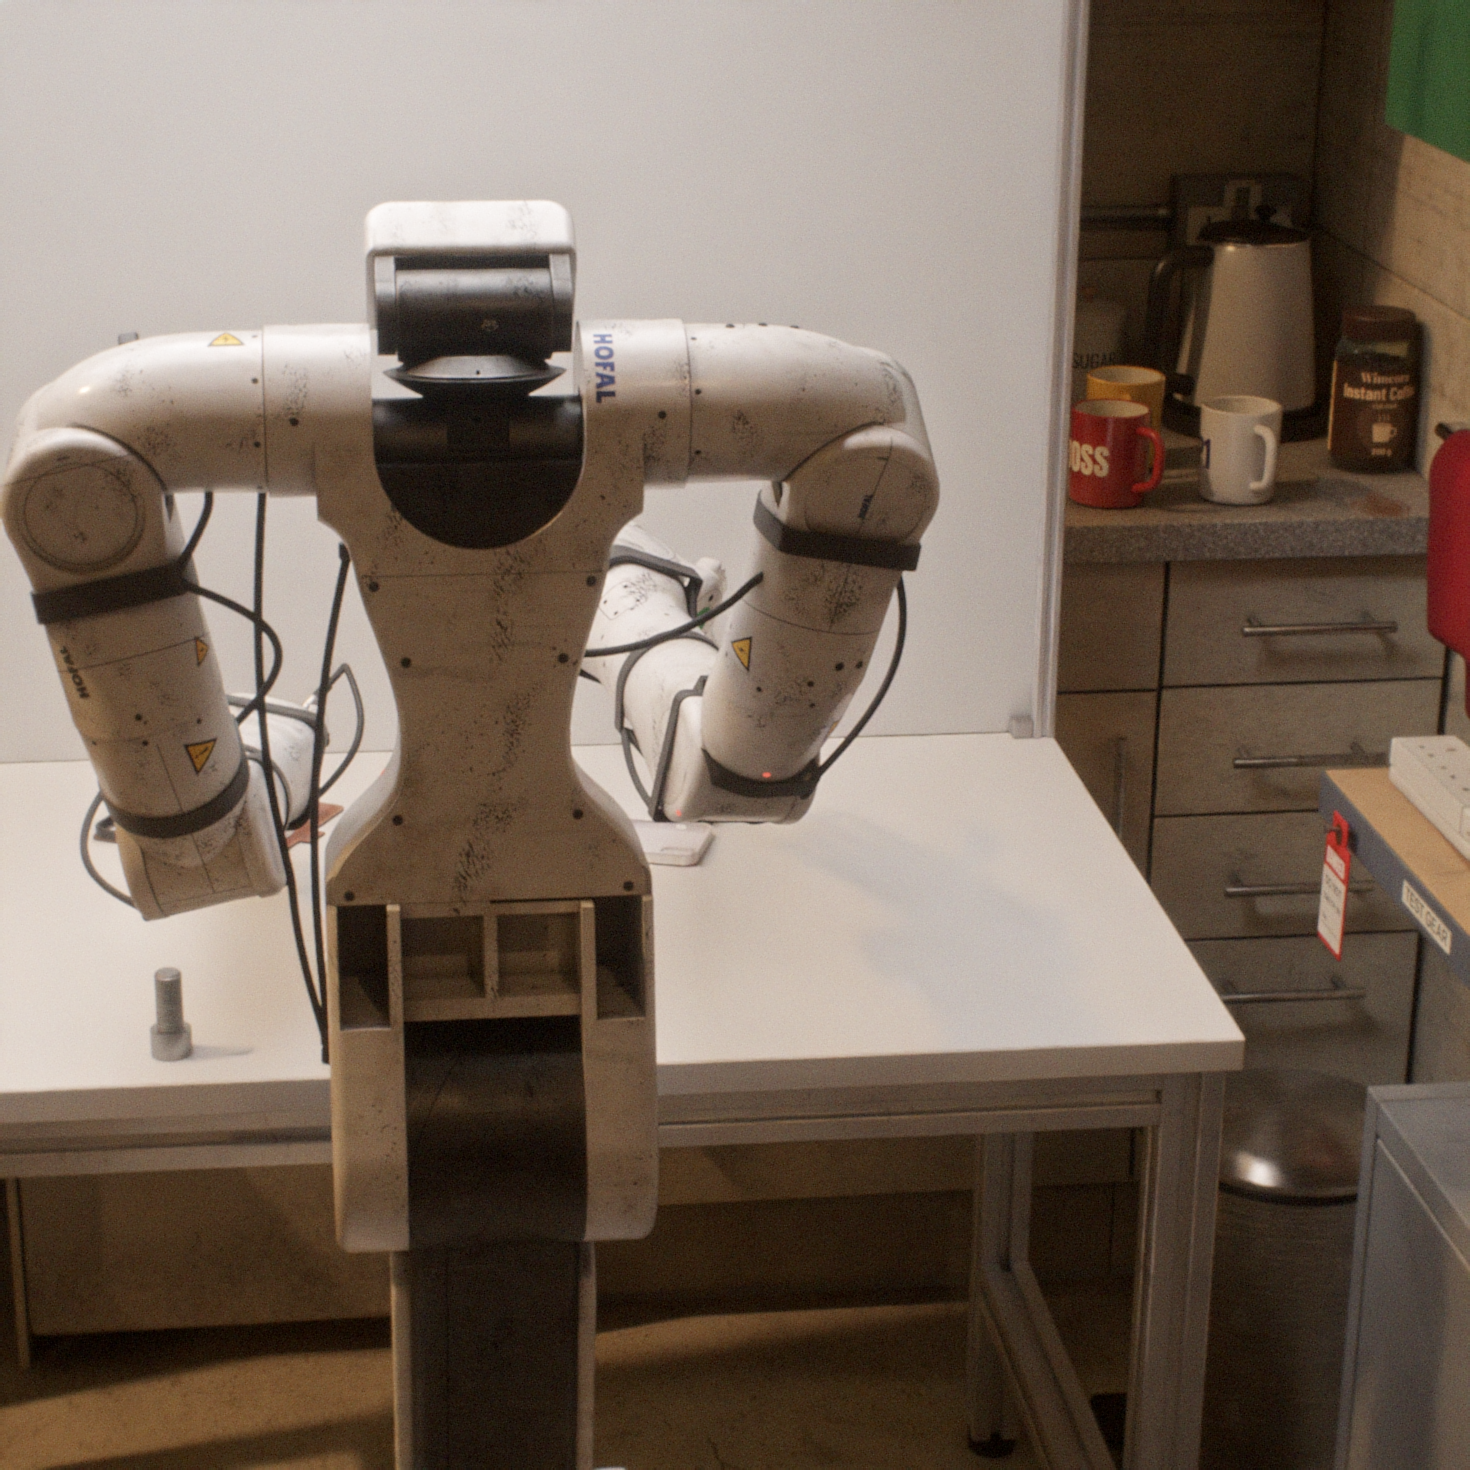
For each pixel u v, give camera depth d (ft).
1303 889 10.766
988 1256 10.186
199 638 6.228
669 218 9.117
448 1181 6.290
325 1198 10.805
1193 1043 7.697
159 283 9.008
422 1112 6.273
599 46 8.928
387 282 6.100
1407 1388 6.931
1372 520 10.388
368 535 6.070
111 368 6.021
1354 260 11.590
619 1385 10.849
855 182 9.145
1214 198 11.827
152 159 8.888
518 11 8.869
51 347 9.033
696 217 9.125
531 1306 6.648
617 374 6.075
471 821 6.221
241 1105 7.454
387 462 6.110
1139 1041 7.684
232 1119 7.500
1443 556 9.920
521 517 6.125
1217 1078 7.774
